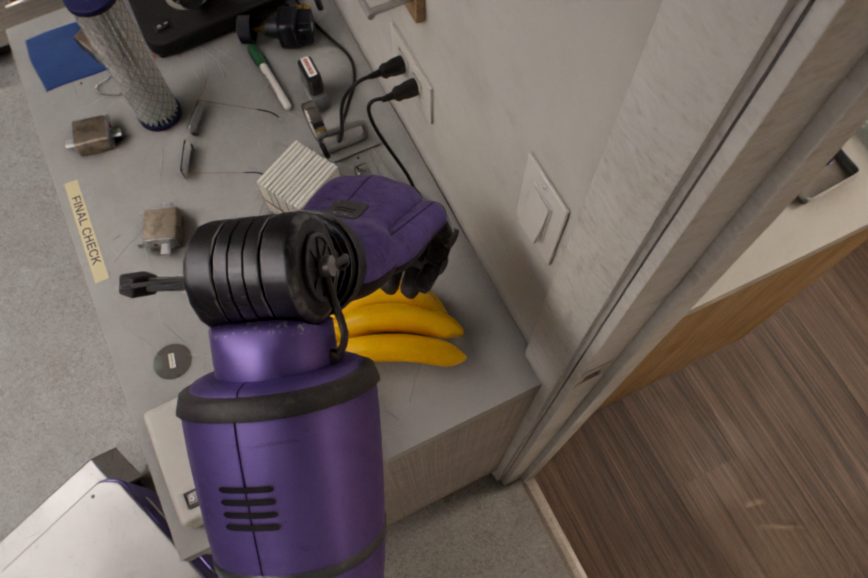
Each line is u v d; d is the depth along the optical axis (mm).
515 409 1021
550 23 518
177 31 1105
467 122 793
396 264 639
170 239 979
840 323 1926
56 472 1767
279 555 476
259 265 476
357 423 493
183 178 1048
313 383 475
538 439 1187
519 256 825
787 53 323
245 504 471
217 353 494
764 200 459
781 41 322
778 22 313
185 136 1075
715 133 394
